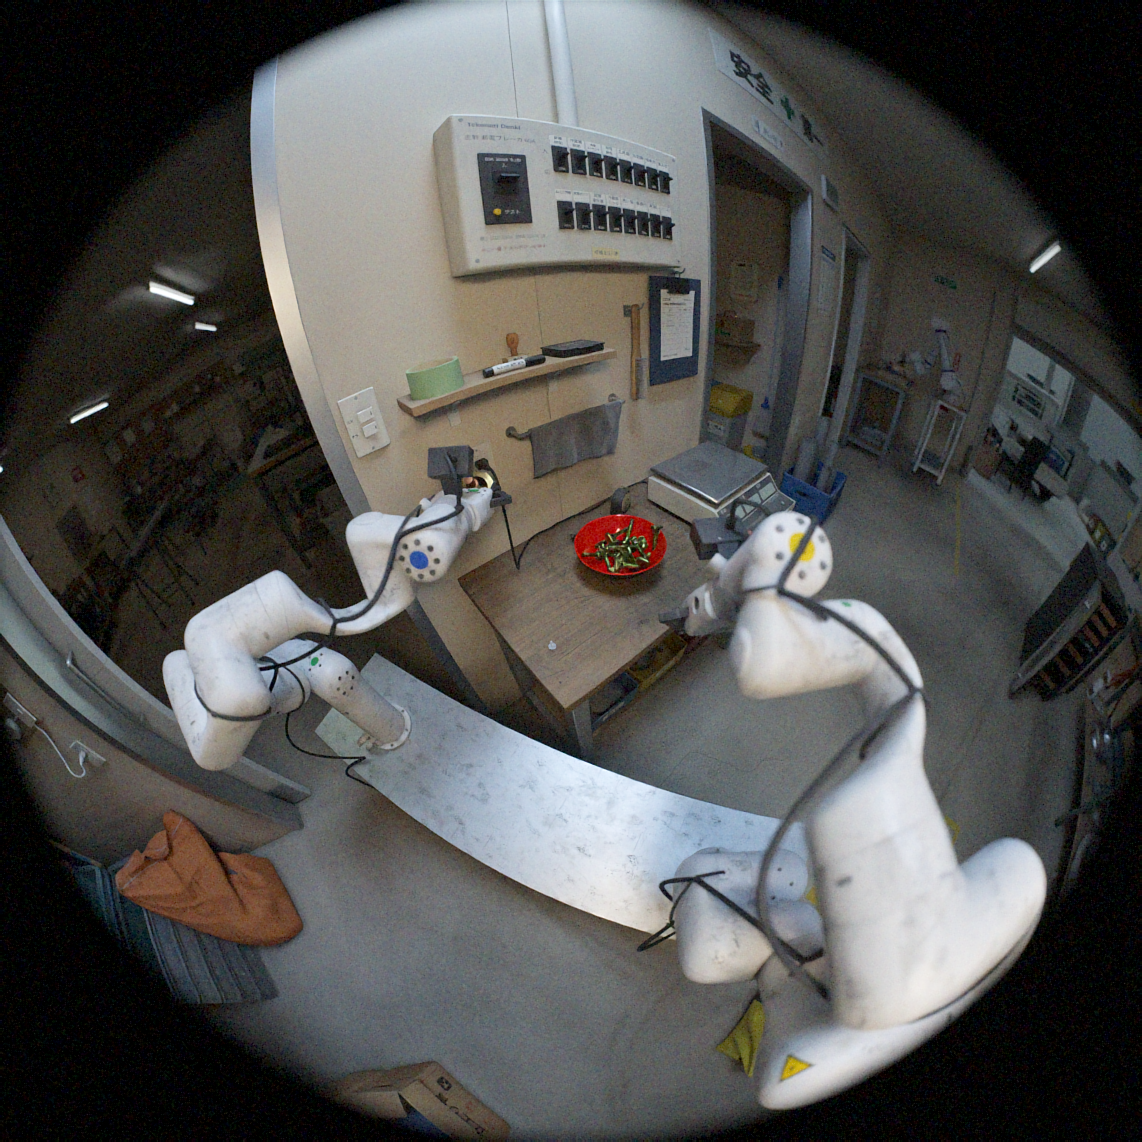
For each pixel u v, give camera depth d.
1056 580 1.283
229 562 2.321
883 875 0.079
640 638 0.722
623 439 1.001
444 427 0.659
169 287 0.779
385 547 0.407
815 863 0.120
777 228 1.304
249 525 2.743
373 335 0.466
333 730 0.736
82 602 1.351
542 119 0.308
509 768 0.684
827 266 1.173
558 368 0.619
